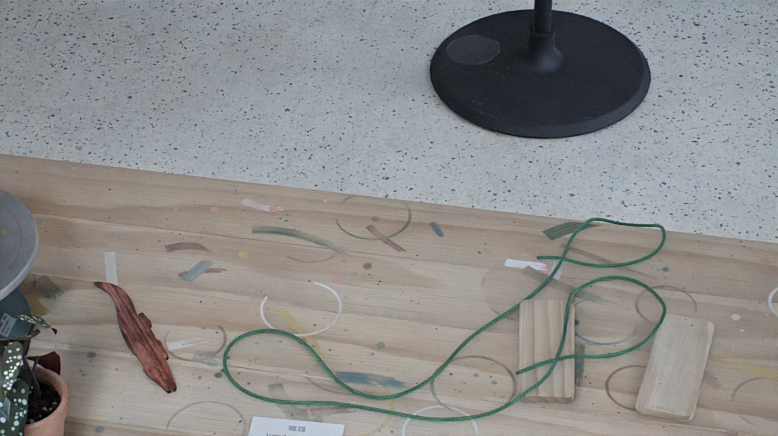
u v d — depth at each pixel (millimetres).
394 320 1711
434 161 3131
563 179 3087
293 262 1778
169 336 1698
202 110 3258
